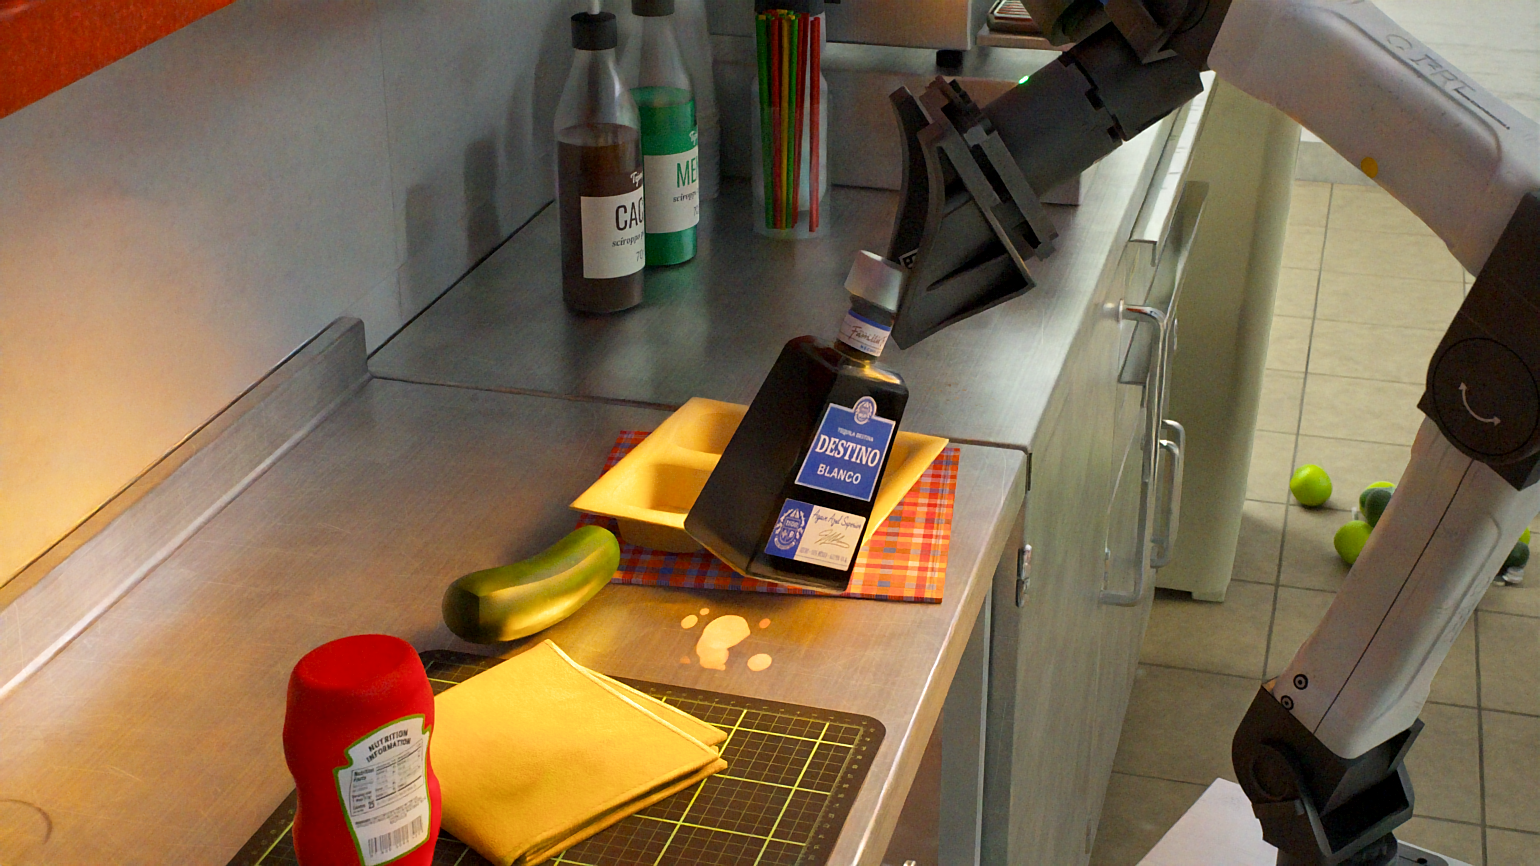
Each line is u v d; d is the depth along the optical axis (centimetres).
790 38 198.7
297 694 100.7
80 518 140.7
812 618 138.2
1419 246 488.3
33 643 132.8
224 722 127.3
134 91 141.3
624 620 138.1
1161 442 260.7
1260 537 358.0
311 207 167.1
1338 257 482.0
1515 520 101.7
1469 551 102.3
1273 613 334.9
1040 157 111.6
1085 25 114.1
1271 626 331.2
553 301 190.3
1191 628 330.5
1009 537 166.7
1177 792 290.0
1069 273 196.0
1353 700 109.7
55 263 134.7
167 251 147.4
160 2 102.0
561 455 161.0
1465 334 96.7
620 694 126.6
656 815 117.7
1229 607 336.4
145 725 127.0
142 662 133.7
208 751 124.4
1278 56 102.8
